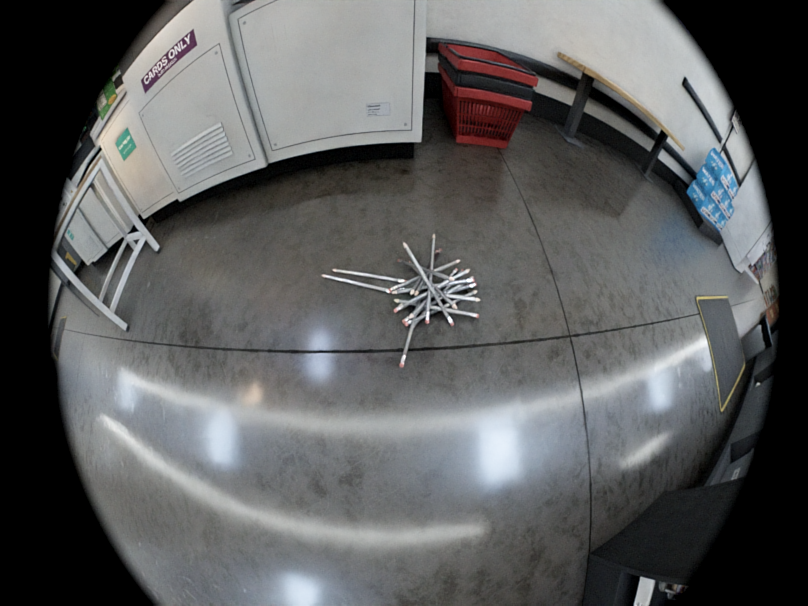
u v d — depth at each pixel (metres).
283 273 0.557
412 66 0.454
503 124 0.747
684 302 0.574
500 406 0.441
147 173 0.442
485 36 0.734
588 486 0.353
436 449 0.407
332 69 0.434
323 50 0.382
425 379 0.463
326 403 0.435
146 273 0.565
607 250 0.638
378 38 0.380
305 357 0.471
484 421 0.429
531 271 0.578
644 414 0.406
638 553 0.163
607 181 0.857
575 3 0.406
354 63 0.431
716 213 0.796
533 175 0.772
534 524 0.332
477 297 0.540
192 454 0.344
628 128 0.949
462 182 0.715
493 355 0.485
